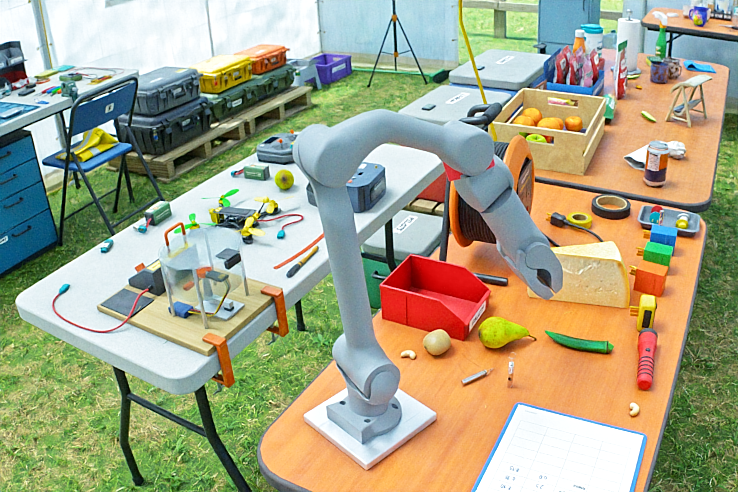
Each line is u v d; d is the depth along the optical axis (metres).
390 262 2.217
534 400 1.118
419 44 5.832
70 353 2.489
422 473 0.991
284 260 1.582
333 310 2.713
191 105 4.126
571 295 1.361
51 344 2.563
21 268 3.133
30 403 2.241
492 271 1.493
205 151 4.217
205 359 1.261
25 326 2.680
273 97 4.930
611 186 1.859
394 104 5.049
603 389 1.128
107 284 1.520
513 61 3.317
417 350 1.260
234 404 2.223
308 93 5.090
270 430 1.087
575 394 1.123
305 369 2.390
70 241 3.366
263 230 1.723
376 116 0.861
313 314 2.694
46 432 2.109
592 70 2.606
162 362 1.256
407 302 1.303
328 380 1.196
